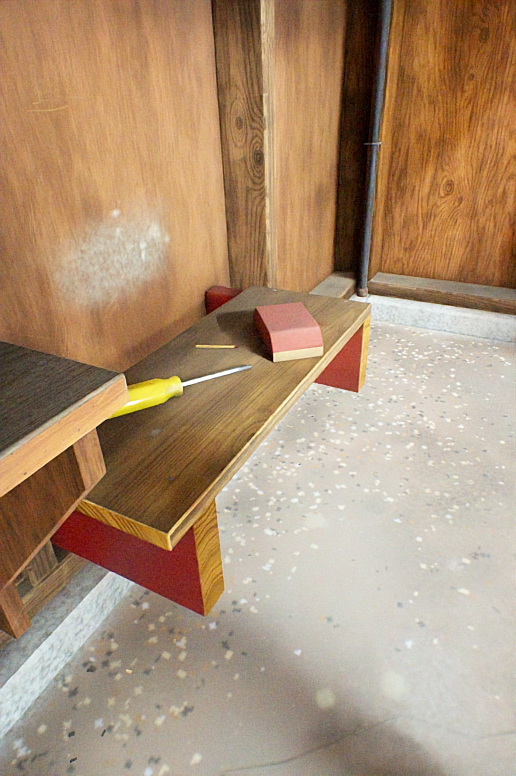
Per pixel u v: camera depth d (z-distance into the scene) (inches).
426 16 46.36
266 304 32.40
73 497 12.82
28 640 23.27
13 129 21.63
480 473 35.18
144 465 19.28
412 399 43.29
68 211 24.95
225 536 31.07
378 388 44.96
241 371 25.16
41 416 9.56
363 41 48.19
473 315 51.93
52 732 22.21
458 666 24.00
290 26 39.41
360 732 21.77
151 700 23.14
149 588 21.82
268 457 37.34
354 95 50.65
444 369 47.42
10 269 22.89
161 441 20.51
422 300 55.09
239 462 19.81
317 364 25.55
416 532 30.88
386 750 21.19
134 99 27.12
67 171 24.40
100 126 25.55
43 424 9.34
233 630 25.84
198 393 23.53
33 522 14.65
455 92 47.95
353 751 21.19
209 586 20.32
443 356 49.56
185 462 19.35
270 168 34.46
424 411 41.72
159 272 32.01
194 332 29.19
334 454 37.39
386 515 32.12
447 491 33.78
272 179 35.04
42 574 24.04
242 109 32.91
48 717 22.72
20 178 22.37
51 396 10.16
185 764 21.00
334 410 42.26
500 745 21.27
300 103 43.59
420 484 34.42
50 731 22.25
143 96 27.64
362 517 32.04
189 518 17.27
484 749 21.16
